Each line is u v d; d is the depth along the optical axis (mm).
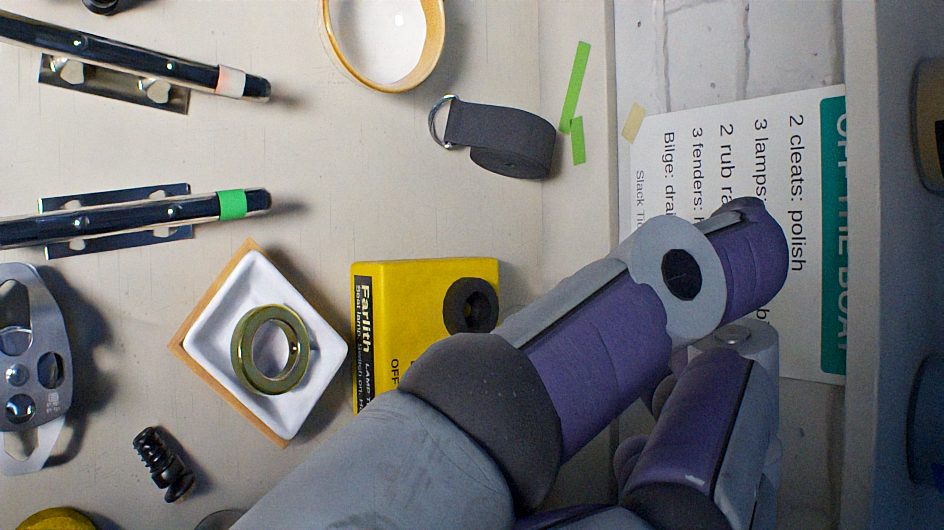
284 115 555
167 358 499
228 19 523
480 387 81
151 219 443
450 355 85
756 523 111
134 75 476
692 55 592
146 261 489
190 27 504
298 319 517
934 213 373
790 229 519
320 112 575
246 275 502
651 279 98
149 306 491
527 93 723
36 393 400
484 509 73
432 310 572
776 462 125
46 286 422
